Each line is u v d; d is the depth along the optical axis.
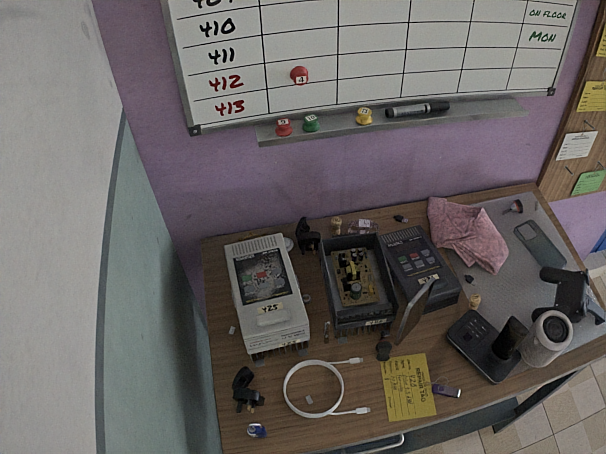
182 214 0.982
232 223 1.037
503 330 0.705
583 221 1.377
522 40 0.756
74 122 0.494
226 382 0.815
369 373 0.817
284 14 0.659
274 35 0.685
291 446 0.732
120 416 0.474
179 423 0.744
